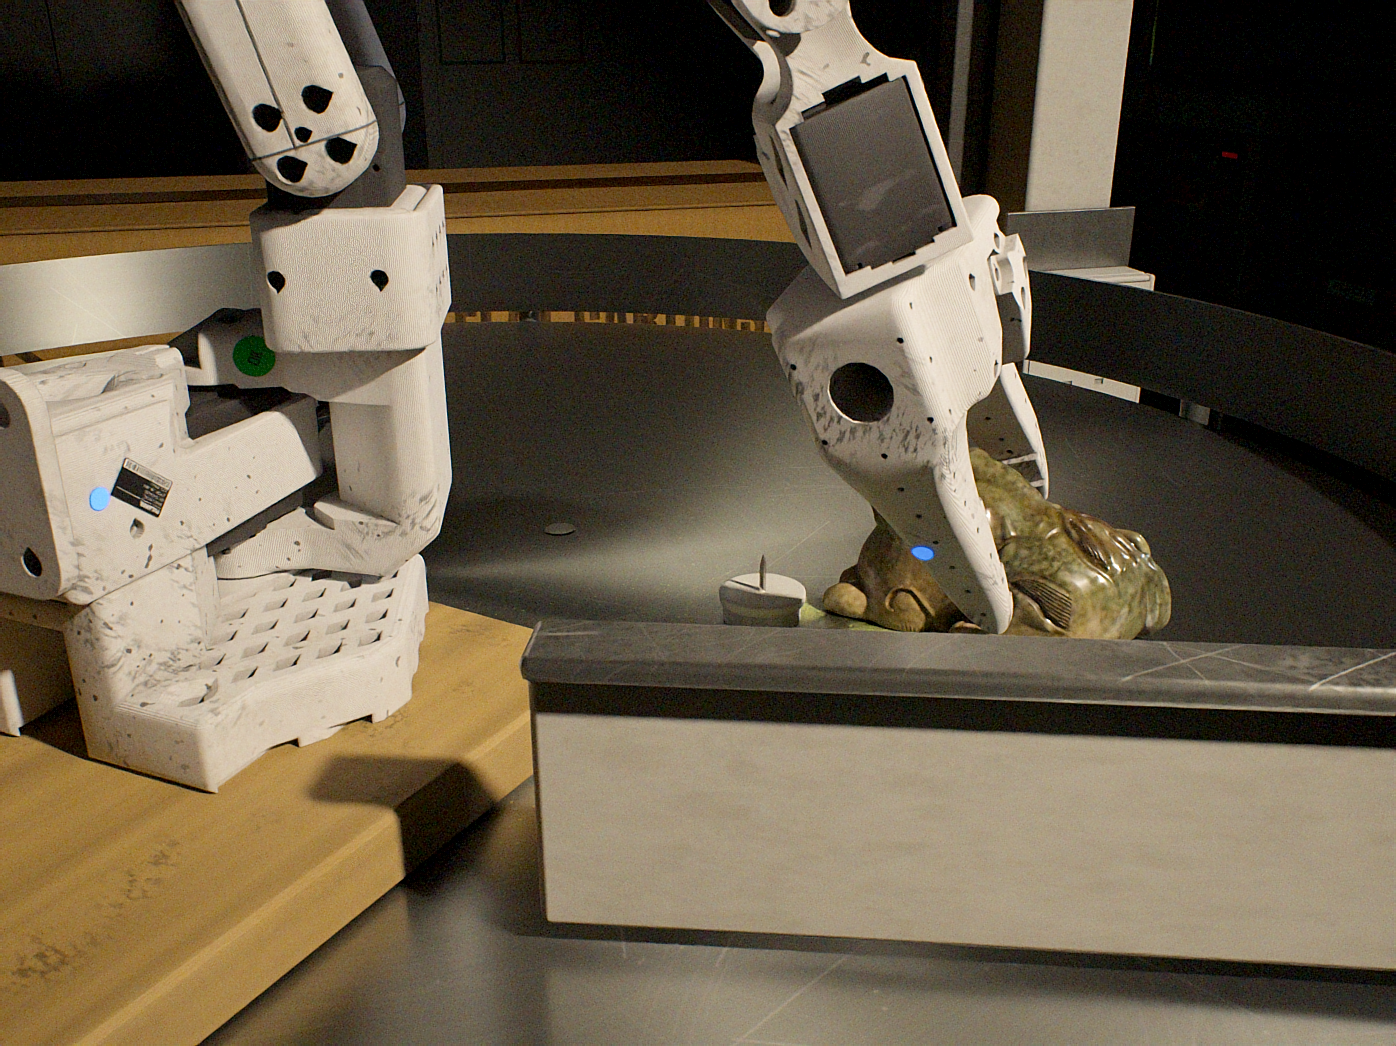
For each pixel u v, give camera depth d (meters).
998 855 0.218
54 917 0.216
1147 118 2.240
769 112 0.264
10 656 0.264
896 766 0.213
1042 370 0.806
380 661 0.271
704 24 4.744
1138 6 3.089
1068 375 0.812
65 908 0.218
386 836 0.242
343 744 0.266
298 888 0.225
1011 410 0.340
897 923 0.225
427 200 0.277
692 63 4.782
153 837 0.237
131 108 3.854
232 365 0.281
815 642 0.210
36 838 0.237
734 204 0.851
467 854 0.259
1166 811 0.212
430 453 0.285
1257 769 0.208
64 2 3.714
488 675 0.293
